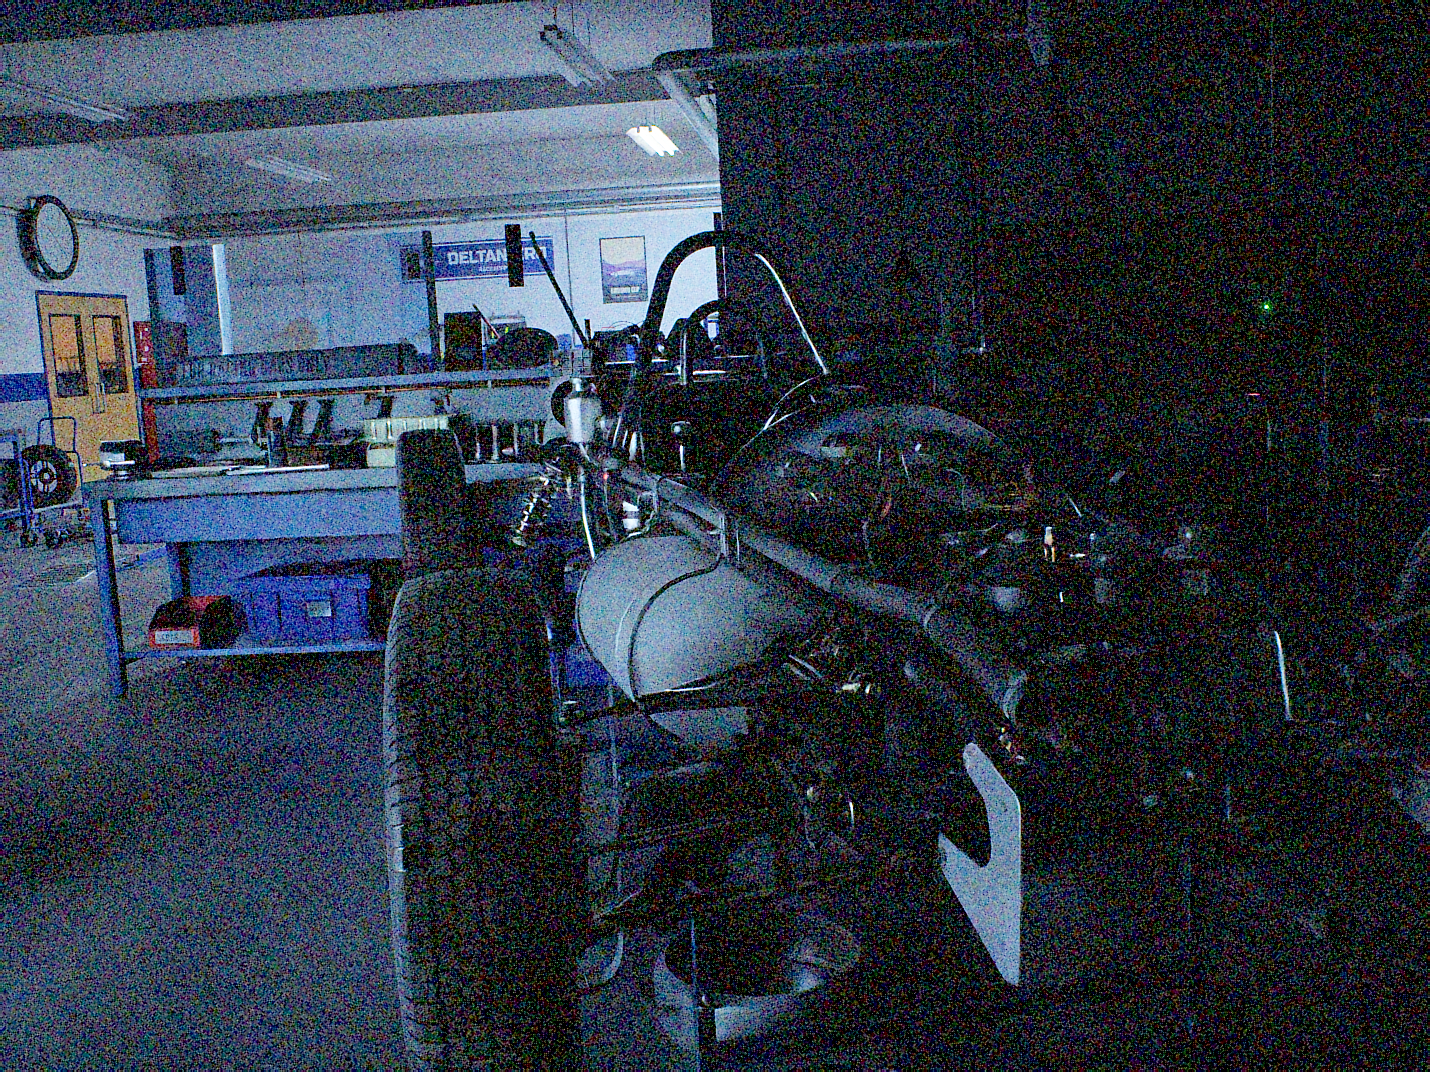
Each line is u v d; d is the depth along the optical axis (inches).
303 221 595.86
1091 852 131.65
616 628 75.72
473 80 449.32
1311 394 244.48
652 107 518.19
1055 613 58.31
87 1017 108.62
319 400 229.13
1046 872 127.42
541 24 377.91
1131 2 313.03
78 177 528.59
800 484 79.35
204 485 208.74
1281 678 58.63
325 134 538.38
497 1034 44.33
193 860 142.50
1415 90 310.07
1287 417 193.00
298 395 229.12
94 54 383.53
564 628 128.72
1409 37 308.68
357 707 202.48
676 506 83.58
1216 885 122.37
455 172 590.90
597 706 195.74
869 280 326.78
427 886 43.71
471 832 44.30
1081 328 212.52
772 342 330.83
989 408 221.75
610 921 55.43
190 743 187.63
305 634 217.09
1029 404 218.00
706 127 404.99
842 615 59.04
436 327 226.86
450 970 43.75
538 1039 44.83
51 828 155.04
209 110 462.10
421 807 44.29
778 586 65.80
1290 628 56.96
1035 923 116.63
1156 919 116.09
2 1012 110.23
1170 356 215.04
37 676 235.41
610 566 84.07
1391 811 137.99
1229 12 311.42
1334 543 299.45
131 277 565.12
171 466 223.74
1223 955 108.84
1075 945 112.07
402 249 597.37
